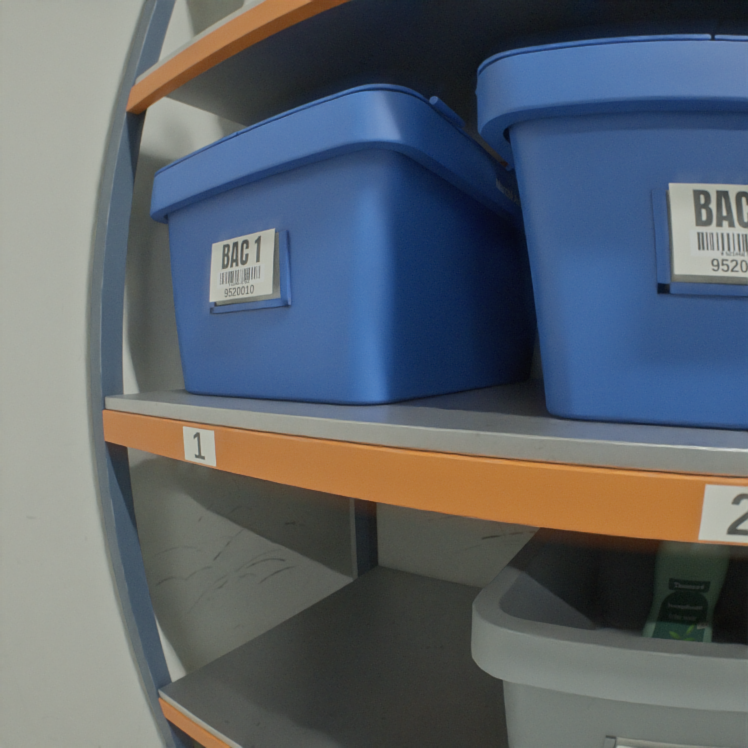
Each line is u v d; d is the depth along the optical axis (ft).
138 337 2.096
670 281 0.999
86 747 1.616
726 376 0.992
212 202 1.564
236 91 1.828
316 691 2.076
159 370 2.226
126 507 1.827
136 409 1.598
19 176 1.381
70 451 1.780
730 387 0.992
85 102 1.571
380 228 1.336
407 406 1.458
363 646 2.523
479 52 1.643
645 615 2.592
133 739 1.891
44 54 1.290
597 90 0.917
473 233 1.817
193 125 2.179
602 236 1.057
